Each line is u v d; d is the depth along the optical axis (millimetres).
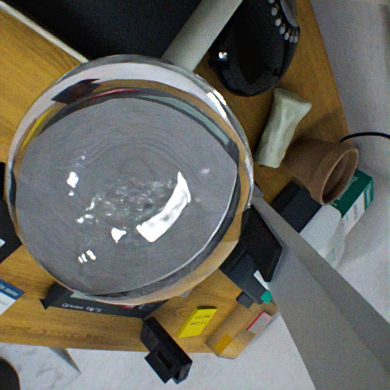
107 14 313
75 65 336
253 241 114
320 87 634
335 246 697
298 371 966
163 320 698
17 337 467
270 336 1038
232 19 374
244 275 677
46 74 322
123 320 610
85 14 300
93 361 1286
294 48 460
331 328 74
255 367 1025
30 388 650
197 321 779
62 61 326
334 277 86
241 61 402
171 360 596
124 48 342
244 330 879
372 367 60
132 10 326
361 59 638
